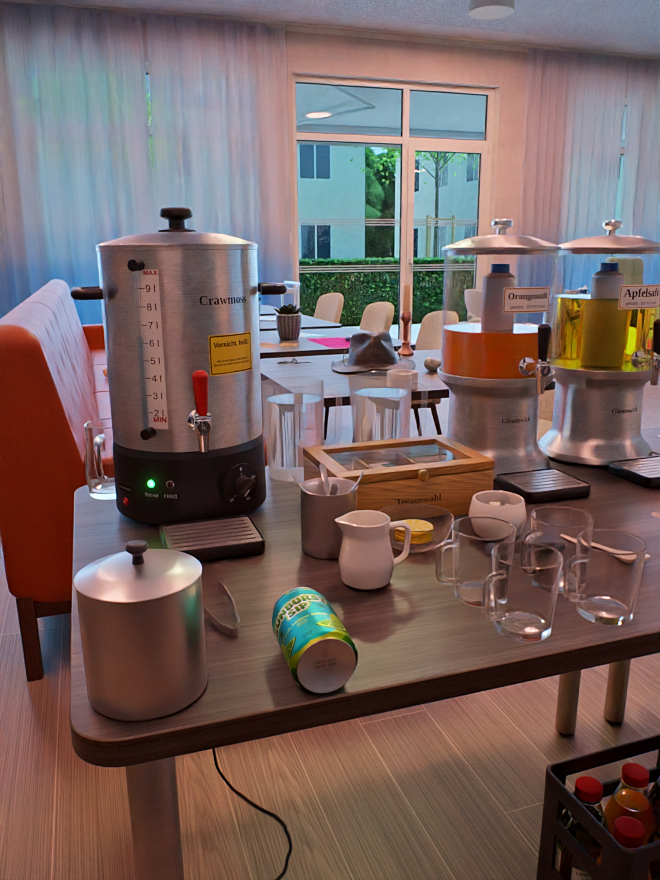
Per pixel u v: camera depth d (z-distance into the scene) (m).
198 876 1.398
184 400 1.072
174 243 1.013
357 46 7.132
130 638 0.640
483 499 1.119
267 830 1.512
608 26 6.957
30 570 1.974
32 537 1.954
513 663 0.759
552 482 1.279
